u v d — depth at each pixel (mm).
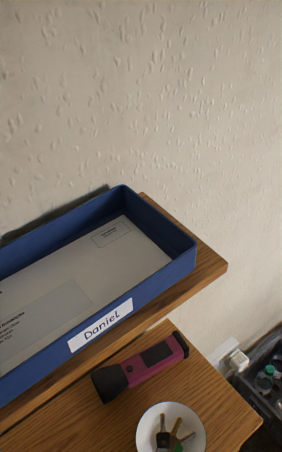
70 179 426
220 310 996
